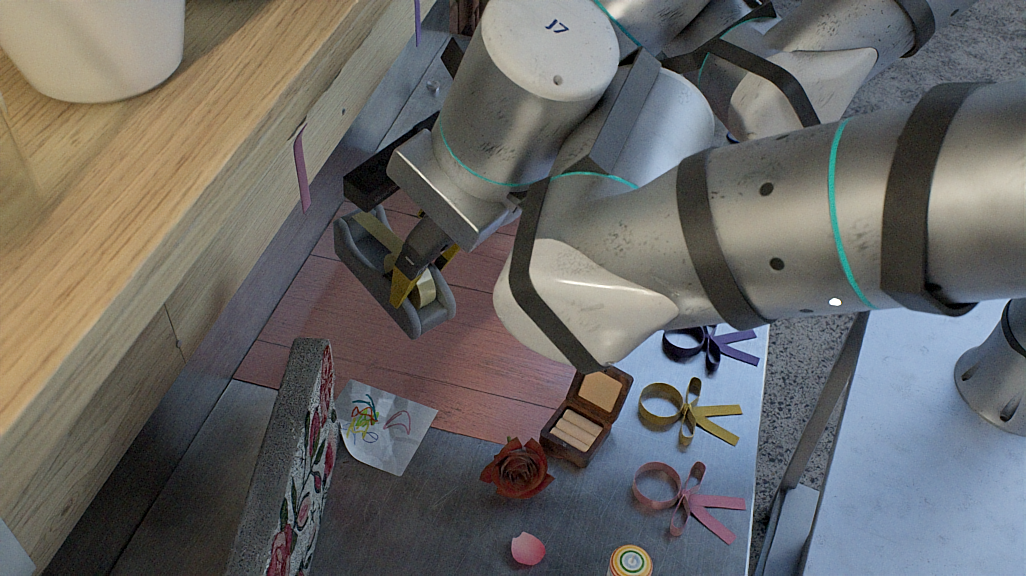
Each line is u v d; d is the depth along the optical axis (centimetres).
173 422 93.5
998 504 110.0
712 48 79.8
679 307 52.2
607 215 53.4
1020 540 106.6
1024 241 39.1
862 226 43.2
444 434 100.1
